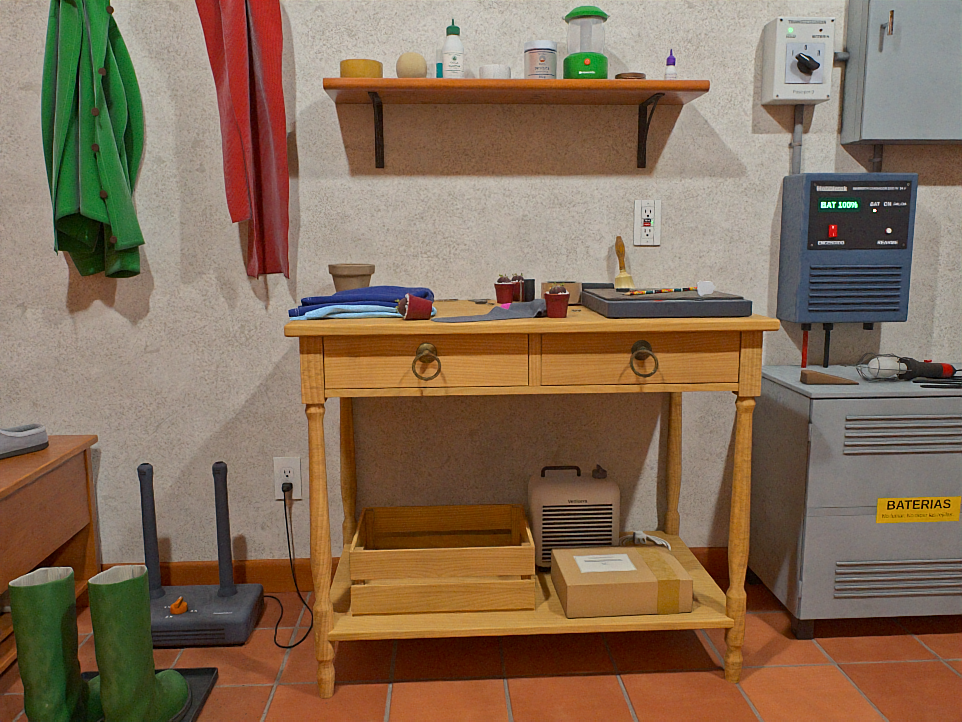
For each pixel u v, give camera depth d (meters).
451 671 1.759
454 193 2.030
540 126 2.017
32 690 1.374
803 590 1.840
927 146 2.082
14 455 1.832
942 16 1.921
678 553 2.028
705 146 2.049
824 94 1.962
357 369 1.549
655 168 2.050
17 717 1.600
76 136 1.814
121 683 1.384
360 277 1.912
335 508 2.142
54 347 2.033
